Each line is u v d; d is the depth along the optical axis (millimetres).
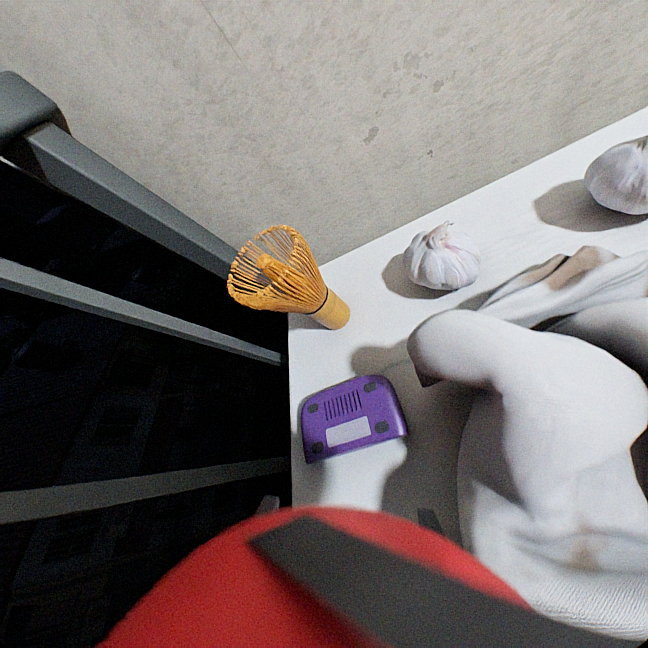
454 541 114
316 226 331
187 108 209
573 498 78
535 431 70
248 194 278
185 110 209
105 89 192
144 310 196
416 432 142
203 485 179
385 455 143
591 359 76
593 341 100
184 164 243
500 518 80
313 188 285
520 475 74
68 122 205
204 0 165
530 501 75
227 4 168
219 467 193
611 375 73
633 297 110
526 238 170
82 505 128
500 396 76
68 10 160
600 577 70
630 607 61
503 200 195
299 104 218
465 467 99
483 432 85
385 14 183
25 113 170
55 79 184
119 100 199
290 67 198
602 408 67
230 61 190
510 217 184
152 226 240
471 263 151
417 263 163
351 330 199
